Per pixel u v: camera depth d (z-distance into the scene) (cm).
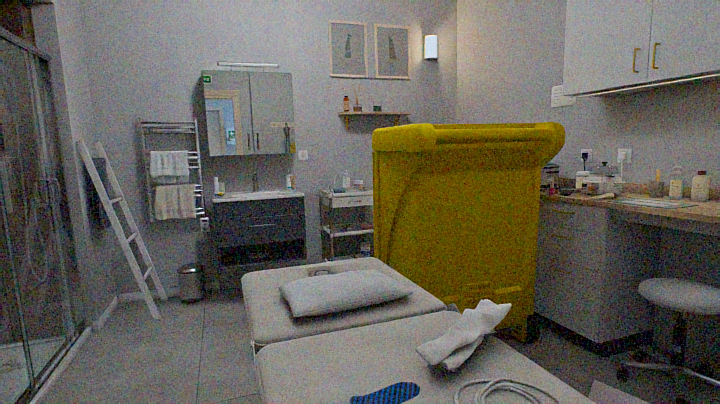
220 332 259.4
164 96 306.9
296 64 337.4
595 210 205.4
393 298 138.7
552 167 260.9
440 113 390.4
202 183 317.5
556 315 235.5
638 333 221.7
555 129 195.1
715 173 192.8
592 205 206.0
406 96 375.7
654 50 181.7
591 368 205.3
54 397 194.4
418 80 377.7
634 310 217.3
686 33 172.1
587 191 222.4
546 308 242.6
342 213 369.3
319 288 136.7
